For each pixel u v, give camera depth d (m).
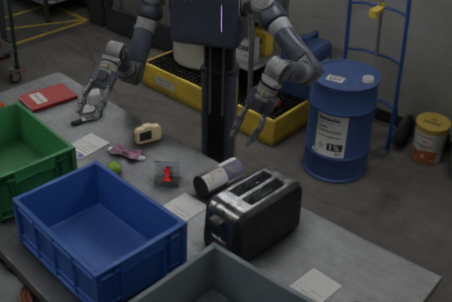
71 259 1.365
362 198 2.955
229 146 2.644
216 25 2.248
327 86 2.976
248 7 2.220
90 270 1.298
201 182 1.790
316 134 3.119
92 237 1.627
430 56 3.281
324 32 3.898
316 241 1.557
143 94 4.285
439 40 3.209
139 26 2.358
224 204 1.504
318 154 3.126
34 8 6.196
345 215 2.840
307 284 1.396
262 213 1.482
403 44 3.106
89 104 2.353
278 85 1.733
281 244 1.563
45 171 1.782
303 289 1.381
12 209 1.737
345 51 3.421
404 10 3.364
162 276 1.475
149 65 4.319
